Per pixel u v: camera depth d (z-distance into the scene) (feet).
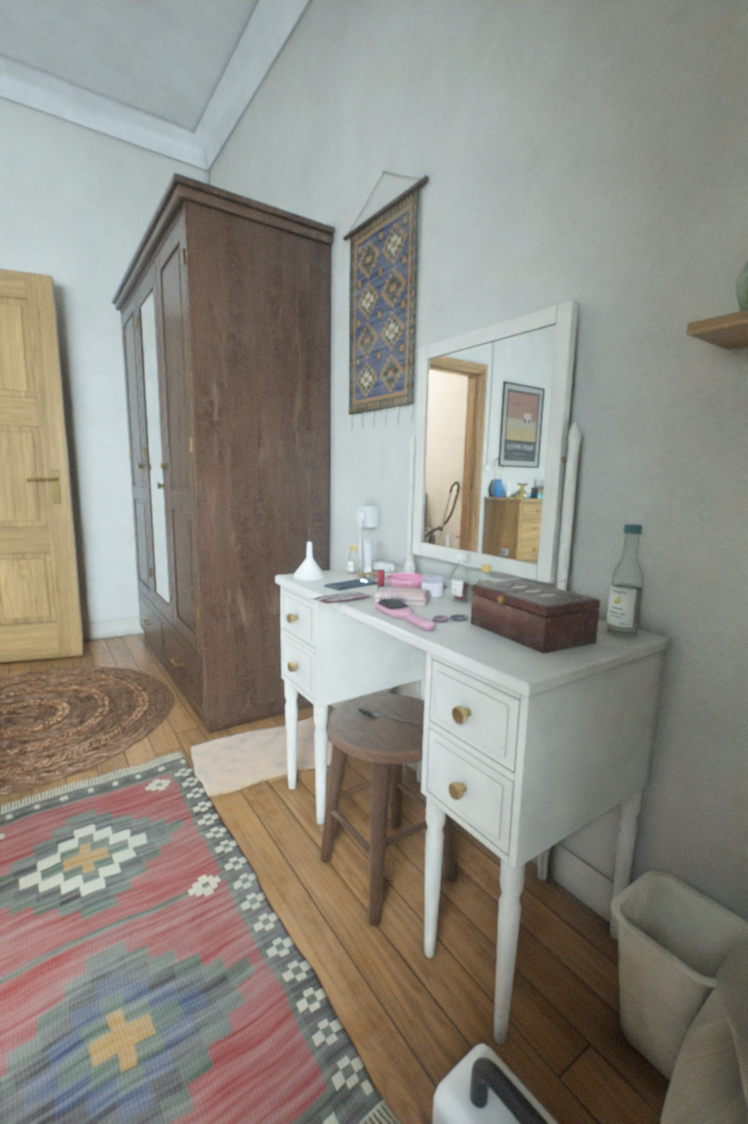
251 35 7.621
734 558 3.142
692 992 2.768
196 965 3.613
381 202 5.791
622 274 3.577
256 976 3.546
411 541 5.346
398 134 5.452
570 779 3.065
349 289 6.415
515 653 3.091
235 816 5.219
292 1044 3.129
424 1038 3.190
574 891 4.312
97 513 10.290
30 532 8.975
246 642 6.907
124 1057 3.040
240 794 5.579
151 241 6.769
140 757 6.258
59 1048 3.079
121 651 9.930
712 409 3.177
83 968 3.578
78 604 9.429
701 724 3.379
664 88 3.258
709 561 3.260
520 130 4.179
